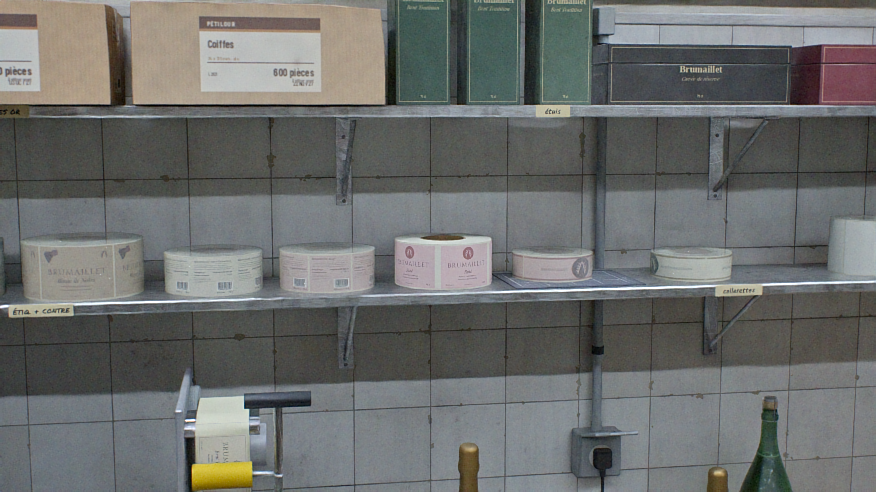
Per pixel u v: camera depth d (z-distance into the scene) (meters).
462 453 1.867
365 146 2.087
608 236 2.189
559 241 2.174
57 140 1.992
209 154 2.040
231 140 2.044
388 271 2.124
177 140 2.027
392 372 2.150
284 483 2.141
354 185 2.092
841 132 2.245
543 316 2.187
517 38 1.894
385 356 2.144
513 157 2.137
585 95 1.928
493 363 2.182
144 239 2.039
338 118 2.067
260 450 1.824
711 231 2.224
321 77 1.761
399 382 2.155
